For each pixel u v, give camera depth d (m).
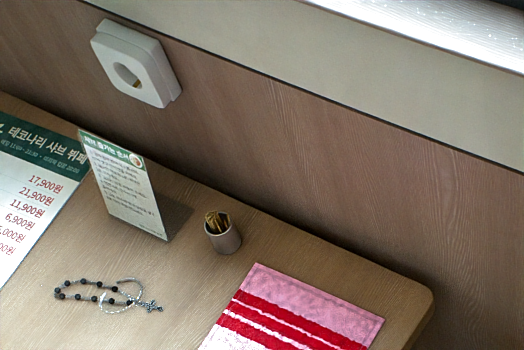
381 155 0.997
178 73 1.113
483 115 0.837
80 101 1.369
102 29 1.095
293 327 1.164
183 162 1.335
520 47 0.747
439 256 1.116
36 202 1.343
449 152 0.917
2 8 1.257
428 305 1.144
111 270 1.266
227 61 1.023
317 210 1.207
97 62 1.222
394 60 0.846
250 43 0.964
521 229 0.960
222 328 1.184
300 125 1.045
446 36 0.768
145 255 1.266
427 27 0.776
